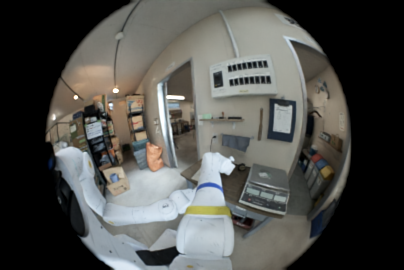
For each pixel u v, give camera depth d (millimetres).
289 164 452
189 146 3470
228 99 693
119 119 3050
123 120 3230
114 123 2871
